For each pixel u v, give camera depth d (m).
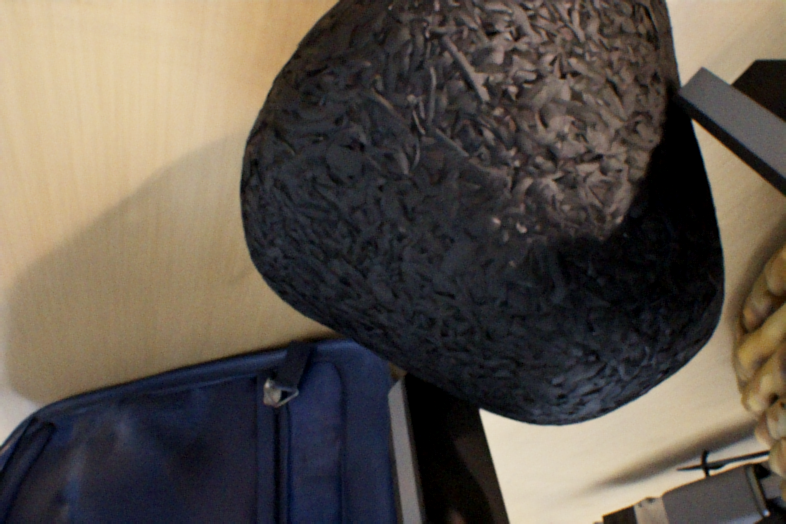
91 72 0.140
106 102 0.148
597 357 0.093
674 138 0.094
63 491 0.271
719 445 0.444
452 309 0.096
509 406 0.106
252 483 0.234
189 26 0.131
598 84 0.088
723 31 0.139
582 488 0.545
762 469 0.392
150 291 0.223
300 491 0.222
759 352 0.232
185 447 0.253
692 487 0.437
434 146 0.087
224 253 0.205
